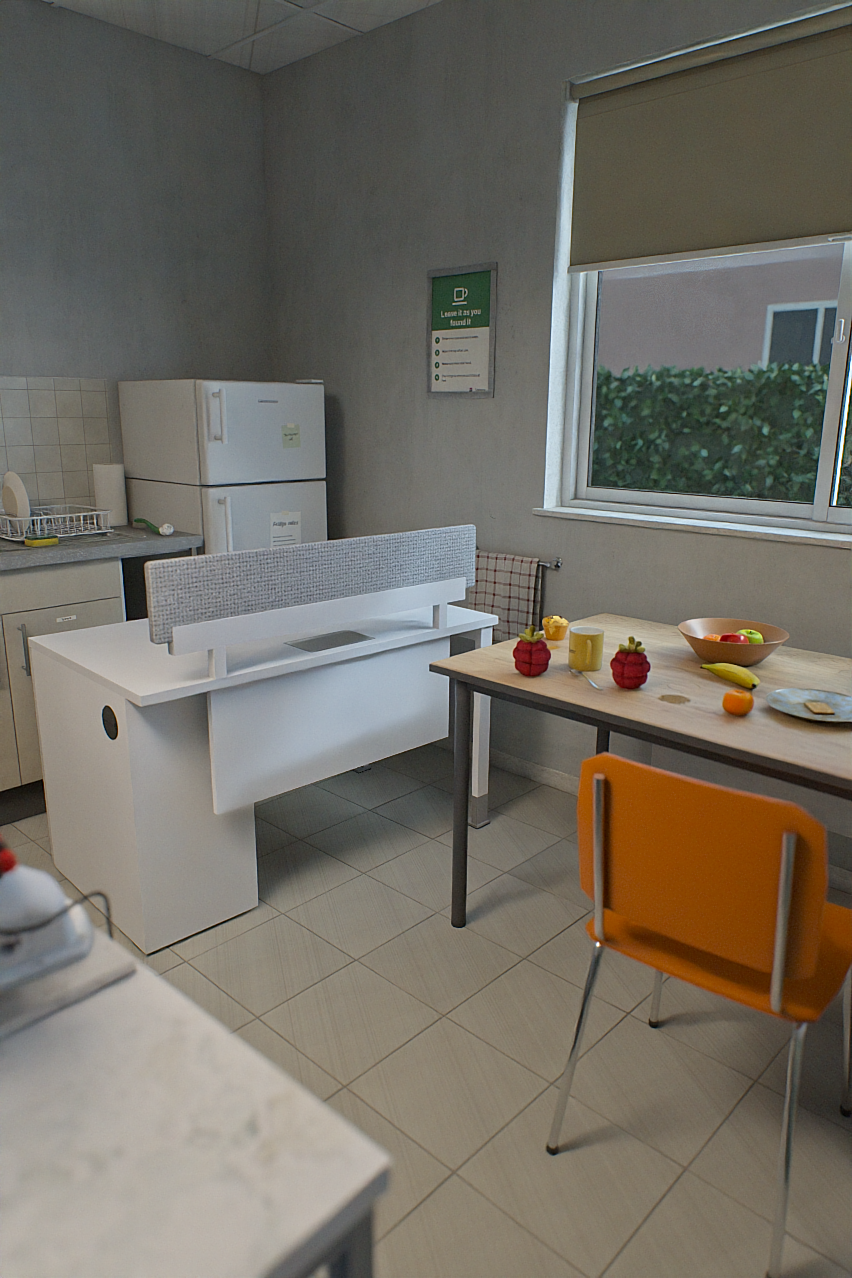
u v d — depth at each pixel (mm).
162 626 1980
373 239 3389
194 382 3064
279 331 3873
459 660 2207
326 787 3225
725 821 1297
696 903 1375
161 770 2142
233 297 3749
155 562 1942
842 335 2389
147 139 3360
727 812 1290
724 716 1817
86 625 2920
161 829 2173
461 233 3094
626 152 2667
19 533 2963
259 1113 810
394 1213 1518
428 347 3276
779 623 2554
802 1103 1768
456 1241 1468
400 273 3324
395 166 3248
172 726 2140
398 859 2713
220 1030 918
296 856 2726
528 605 3095
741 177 2449
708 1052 1907
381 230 3352
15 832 2863
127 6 3037
